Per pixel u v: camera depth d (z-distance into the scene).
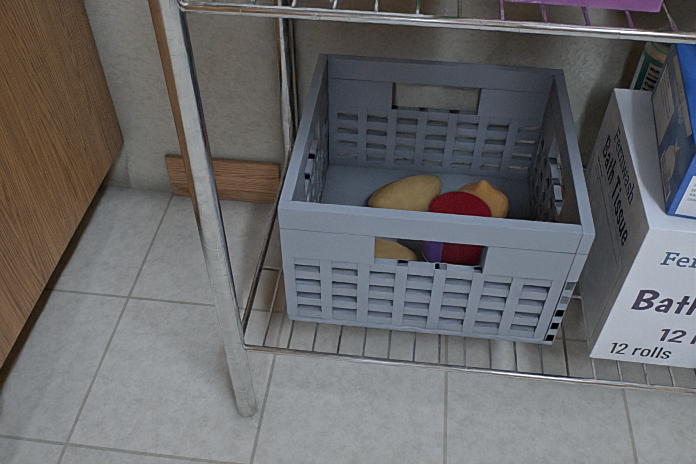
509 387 0.875
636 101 0.729
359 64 0.833
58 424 0.836
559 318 0.718
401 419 0.843
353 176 0.939
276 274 1.007
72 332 0.933
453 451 0.814
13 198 0.769
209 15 0.887
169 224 1.079
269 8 0.453
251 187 1.088
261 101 0.978
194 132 0.524
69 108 0.879
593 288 0.752
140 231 1.068
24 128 0.779
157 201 1.116
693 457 0.808
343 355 0.745
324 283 0.724
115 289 0.986
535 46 0.865
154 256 1.031
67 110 0.875
